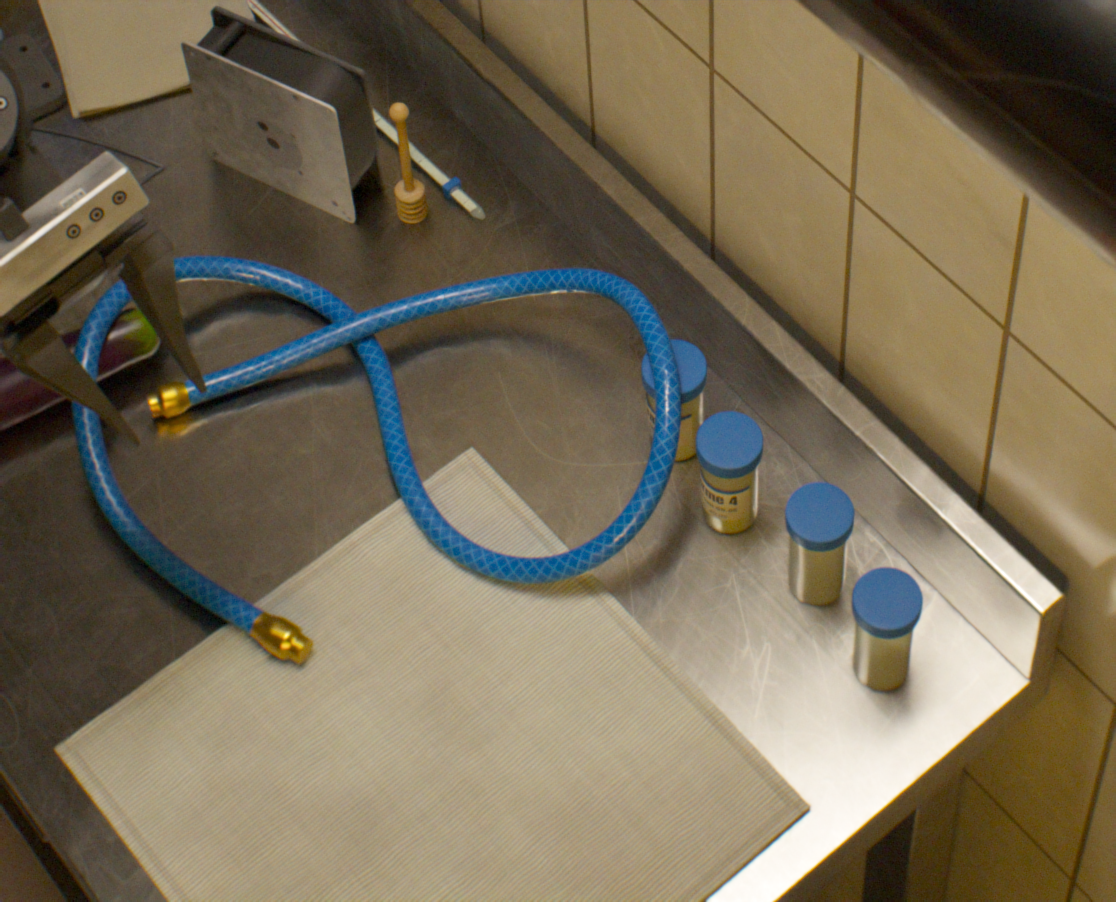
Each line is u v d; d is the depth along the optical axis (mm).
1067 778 1566
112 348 1572
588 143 1621
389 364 1606
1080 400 1305
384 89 1757
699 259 1559
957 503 1444
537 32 1630
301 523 1530
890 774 1420
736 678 1460
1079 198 272
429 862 1385
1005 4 274
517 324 1625
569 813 1403
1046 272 1265
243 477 1552
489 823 1399
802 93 1377
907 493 1457
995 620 1450
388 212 1686
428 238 1671
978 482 1451
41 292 1245
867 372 1495
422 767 1422
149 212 1688
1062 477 1365
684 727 1436
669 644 1475
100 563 1514
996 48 275
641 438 1568
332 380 1598
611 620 1481
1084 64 268
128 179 1213
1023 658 1446
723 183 1520
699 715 1441
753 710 1447
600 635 1474
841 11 293
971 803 1717
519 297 1639
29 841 2127
